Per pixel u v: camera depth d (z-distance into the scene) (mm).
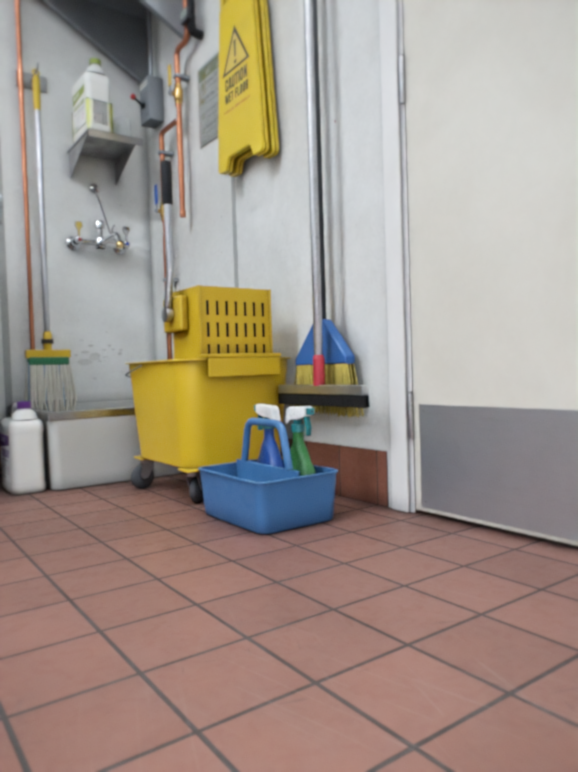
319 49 1711
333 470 1458
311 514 1399
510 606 902
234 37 1931
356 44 1587
